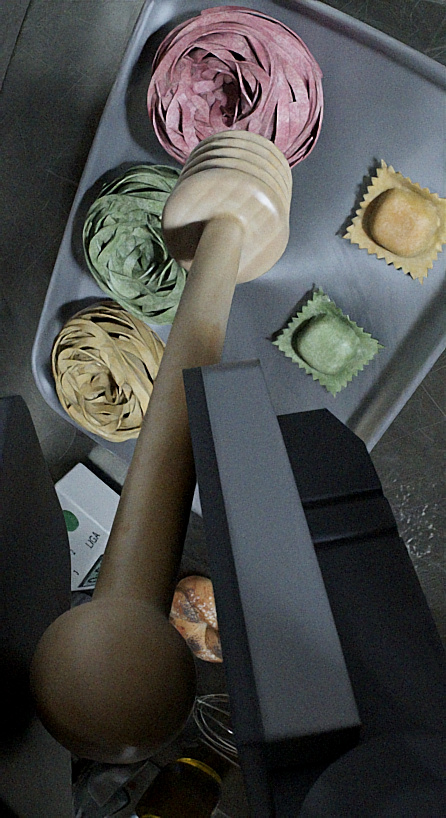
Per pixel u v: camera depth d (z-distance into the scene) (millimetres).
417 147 341
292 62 316
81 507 545
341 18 305
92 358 459
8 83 432
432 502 443
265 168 117
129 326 460
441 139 333
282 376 449
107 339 448
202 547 562
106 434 483
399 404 399
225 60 322
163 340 478
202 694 671
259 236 112
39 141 445
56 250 484
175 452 66
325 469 56
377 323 401
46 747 50
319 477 55
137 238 407
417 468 437
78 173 444
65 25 392
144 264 415
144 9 346
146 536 58
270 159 121
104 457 563
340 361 406
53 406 532
